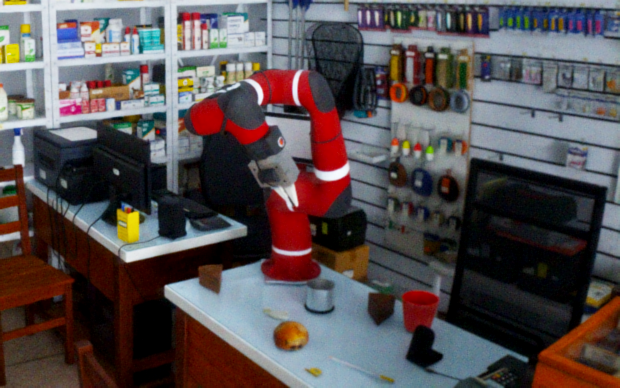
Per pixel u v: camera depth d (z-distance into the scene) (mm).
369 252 3587
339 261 3286
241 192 3565
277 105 4283
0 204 3291
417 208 3202
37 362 3135
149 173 2676
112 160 2908
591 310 2114
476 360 1591
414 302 1839
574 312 1589
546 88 2530
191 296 2148
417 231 3196
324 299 1948
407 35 3262
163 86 4195
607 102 2263
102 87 3912
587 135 2383
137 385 2822
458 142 2954
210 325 1989
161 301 2810
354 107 3475
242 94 1583
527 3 2616
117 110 3837
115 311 2694
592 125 2360
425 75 3125
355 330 1841
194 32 4032
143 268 2712
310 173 2095
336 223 3298
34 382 2957
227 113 1585
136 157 2758
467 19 2857
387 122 3426
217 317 1991
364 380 1577
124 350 2682
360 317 1917
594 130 2351
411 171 3270
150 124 4023
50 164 3385
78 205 3167
